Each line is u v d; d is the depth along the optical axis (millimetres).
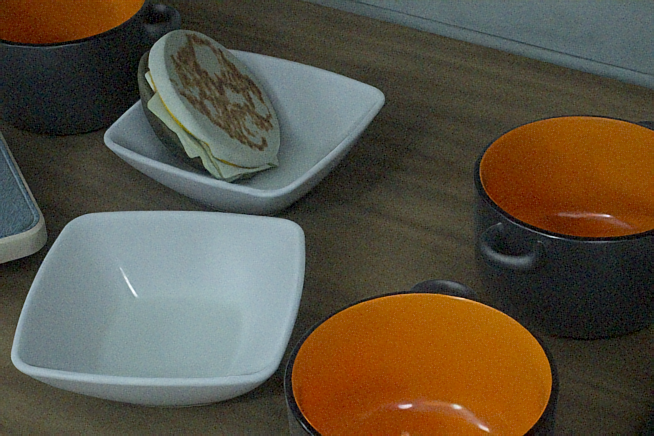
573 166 811
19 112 923
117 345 754
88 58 897
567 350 749
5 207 832
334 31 1043
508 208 811
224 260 780
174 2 1090
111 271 781
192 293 782
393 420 701
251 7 1078
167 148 852
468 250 823
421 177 885
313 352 655
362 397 698
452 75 985
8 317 789
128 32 909
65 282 756
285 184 870
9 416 725
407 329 683
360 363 686
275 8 1075
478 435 691
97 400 732
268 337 715
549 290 728
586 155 807
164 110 826
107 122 935
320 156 886
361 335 677
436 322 680
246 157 844
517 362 661
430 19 1076
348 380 687
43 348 713
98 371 735
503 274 745
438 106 952
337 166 899
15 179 834
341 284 802
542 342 642
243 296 773
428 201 864
